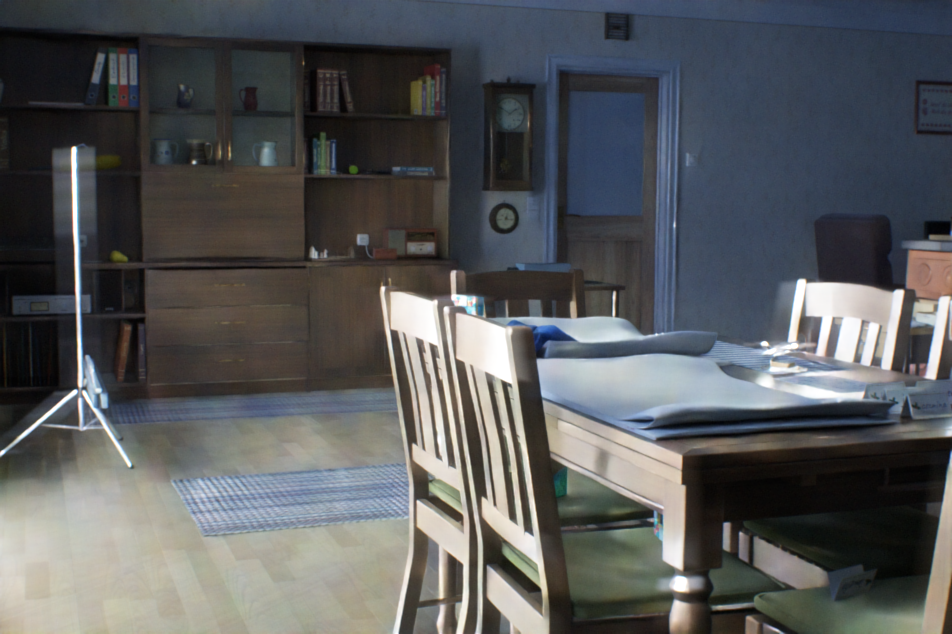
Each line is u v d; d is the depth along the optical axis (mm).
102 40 6936
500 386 2062
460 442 2502
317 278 7073
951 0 8677
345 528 4222
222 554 3903
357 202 7570
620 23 8017
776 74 8502
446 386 2494
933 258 5325
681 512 1896
